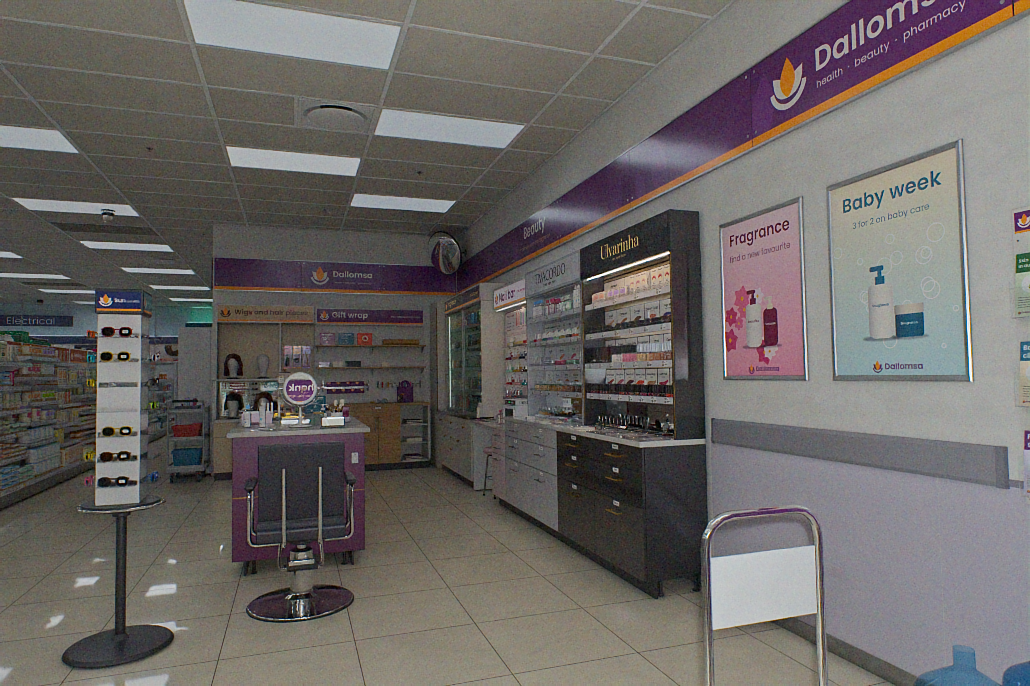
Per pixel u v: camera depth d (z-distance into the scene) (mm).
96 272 12241
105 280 13239
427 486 7404
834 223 2893
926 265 2472
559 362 5429
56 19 3648
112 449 3013
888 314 2630
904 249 2561
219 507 6370
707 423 3788
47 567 4406
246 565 4163
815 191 3006
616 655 2908
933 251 2445
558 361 5433
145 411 3169
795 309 3117
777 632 3138
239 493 4142
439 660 2883
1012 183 2182
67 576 4197
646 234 4008
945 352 2400
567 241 5678
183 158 5981
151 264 11471
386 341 8938
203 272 12425
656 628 3208
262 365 8397
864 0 2725
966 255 2321
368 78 4428
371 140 5593
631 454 3741
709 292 3771
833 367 2887
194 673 2790
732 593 1296
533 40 3953
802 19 3084
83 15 3612
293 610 3442
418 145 5731
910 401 2542
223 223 8509
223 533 5300
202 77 4358
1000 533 2217
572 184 5627
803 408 3075
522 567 4251
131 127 5226
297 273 8829
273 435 4222
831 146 2916
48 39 3862
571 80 4481
